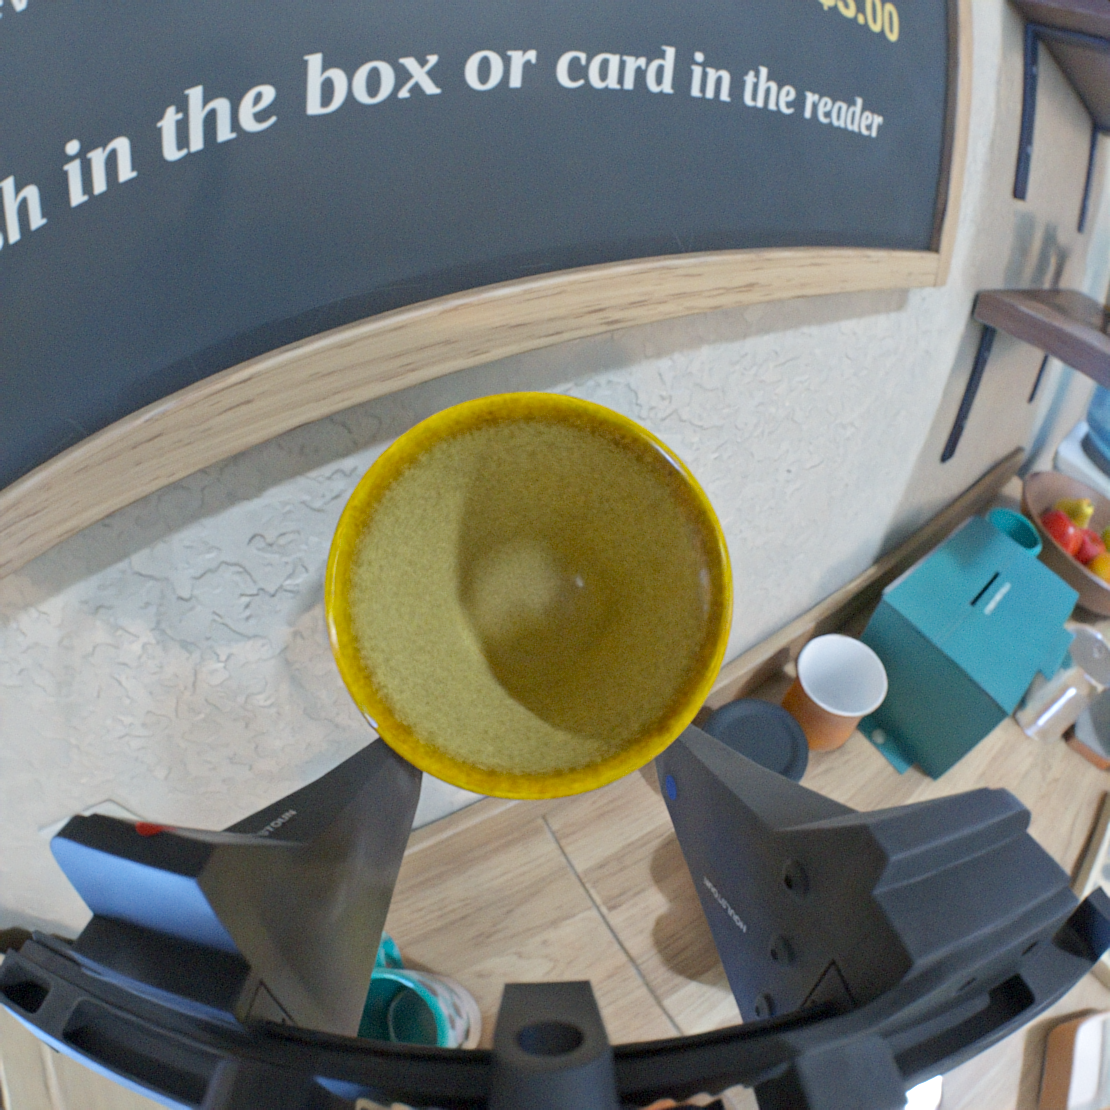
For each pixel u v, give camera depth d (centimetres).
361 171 9.7
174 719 18.3
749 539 32.4
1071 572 42.6
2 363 7.2
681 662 10.6
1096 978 17.7
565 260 13.9
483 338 13.6
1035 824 30.9
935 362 32.3
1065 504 50.6
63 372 8.5
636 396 20.6
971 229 24.7
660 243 14.9
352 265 11.2
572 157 11.8
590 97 10.7
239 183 8.4
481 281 13.2
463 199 11.4
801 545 37.3
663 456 9.9
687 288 15.6
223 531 15.2
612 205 13.3
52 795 16.3
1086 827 28.5
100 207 6.8
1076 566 41.4
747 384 23.4
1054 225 31.4
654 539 12.6
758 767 8.5
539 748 11.2
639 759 9.0
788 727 36.0
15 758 14.1
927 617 35.6
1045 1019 17.7
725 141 13.1
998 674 30.6
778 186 15.1
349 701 23.2
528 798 8.8
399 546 12.2
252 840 5.5
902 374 30.6
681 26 9.8
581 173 12.2
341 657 9.0
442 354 13.3
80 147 5.6
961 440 45.8
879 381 29.5
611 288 14.4
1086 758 33.3
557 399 9.9
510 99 10.0
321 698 22.1
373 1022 25.6
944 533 56.6
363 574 10.4
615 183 12.8
